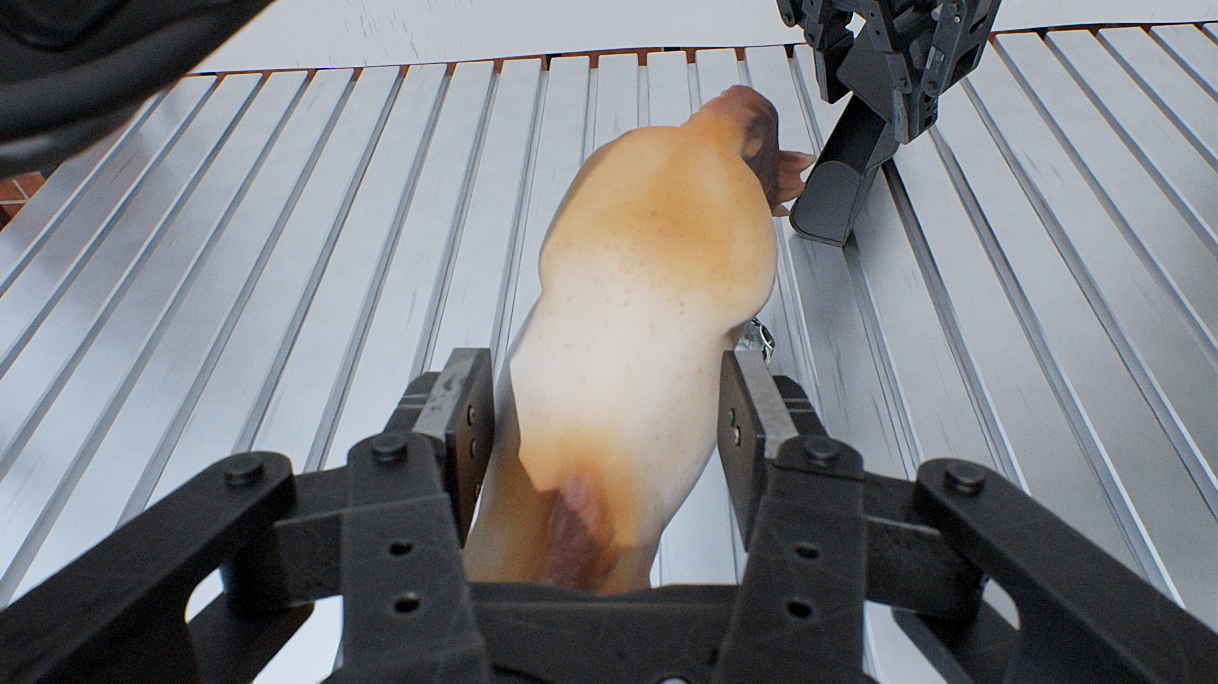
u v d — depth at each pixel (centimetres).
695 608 8.1
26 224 55.6
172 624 8.5
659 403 14.6
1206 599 31.6
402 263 49.8
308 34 67.3
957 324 43.1
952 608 10.4
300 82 68.0
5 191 172.8
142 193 57.4
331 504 10.5
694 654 7.5
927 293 44.8
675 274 14.6
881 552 10.5
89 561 8.5
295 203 57.3
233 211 56.4
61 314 48.6
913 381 40.4
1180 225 47.4
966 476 10.1
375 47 67.9
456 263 49.4
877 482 11.2
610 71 65.6
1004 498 9.9
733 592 8.5
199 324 47.1
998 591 32.4
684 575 33.8
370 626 7.0
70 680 7.3
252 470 10.1
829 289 45.6
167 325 48.4
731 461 13.8
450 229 52.1
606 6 65.6
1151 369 39.9
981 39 34.2
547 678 7.2
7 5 5.5
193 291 49.3
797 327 45.3
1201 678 7.2
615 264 14.6
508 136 59.5
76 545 36.9
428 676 6.1
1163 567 32.7
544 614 8.0
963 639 10.3
